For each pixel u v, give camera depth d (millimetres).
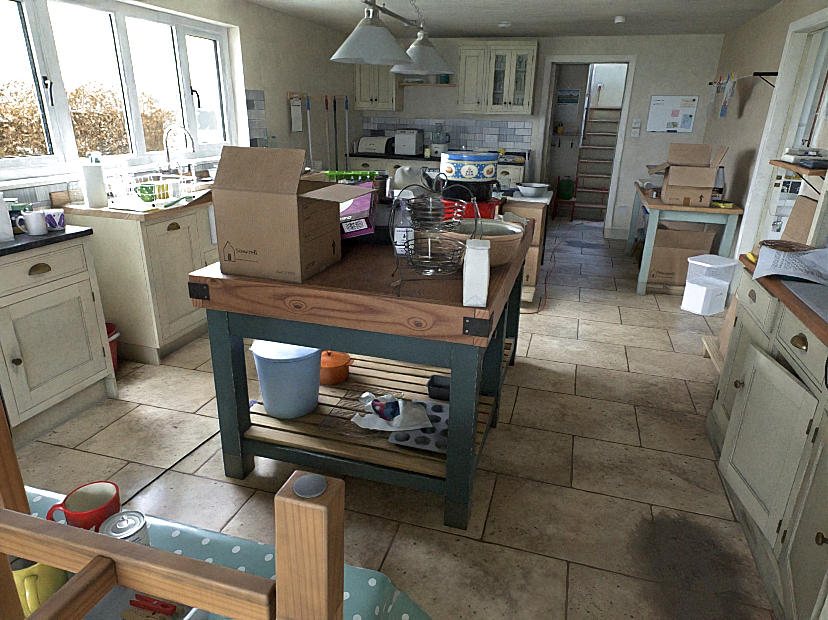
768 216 4191
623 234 6745
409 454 2143
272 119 5126
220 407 2197
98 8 3376
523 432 2684
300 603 441
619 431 2716
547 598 1786
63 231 2509
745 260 2391
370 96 6747
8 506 916
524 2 4287
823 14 3295
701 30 5624
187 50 4150
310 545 417
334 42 6159
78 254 2573
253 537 2001
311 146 5755
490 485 2303
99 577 488
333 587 443
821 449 1584
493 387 2639
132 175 3477
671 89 6128
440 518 2112
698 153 4594
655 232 4517
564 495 2258
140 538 896
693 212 4409
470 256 1678
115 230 3014
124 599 858
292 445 2191
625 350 3638
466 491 1995
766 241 2407
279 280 1943
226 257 1976
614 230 6759
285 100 5307
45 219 2440
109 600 842
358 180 2787
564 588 1824
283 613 451
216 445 2524
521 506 2189
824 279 2070
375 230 2679
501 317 2511
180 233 3272
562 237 6783
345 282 1940
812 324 1685
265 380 2292
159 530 991
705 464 2485
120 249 3047
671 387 3165
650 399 3027
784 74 3884
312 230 1951
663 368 3395
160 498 2186
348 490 2251
